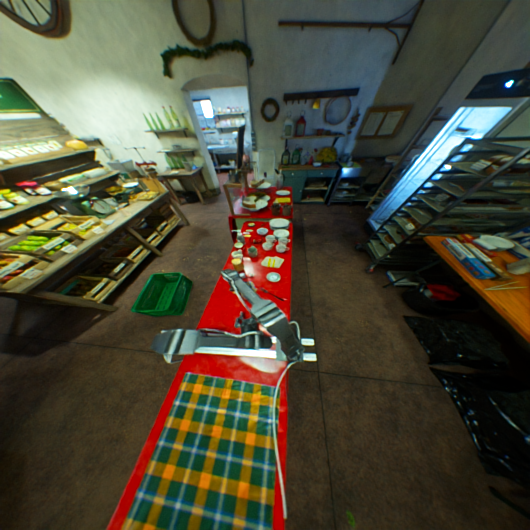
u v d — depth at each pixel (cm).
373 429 97.6
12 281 102.4
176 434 55.2
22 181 142.0
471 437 93.4
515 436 80.4
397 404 105.2
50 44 192.7
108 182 212.2
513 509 76.7
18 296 146.3
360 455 90.7
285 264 112.7
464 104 120.3
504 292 86.7
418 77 189.5
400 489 82.1
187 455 51.7
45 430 104.2
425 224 118.6
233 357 71.7
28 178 145.2
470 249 105.3
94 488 86.8
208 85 220.6
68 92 231.7
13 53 202.4
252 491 46.2
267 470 48.8
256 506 44.4
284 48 179.7
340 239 236.6
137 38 183.0
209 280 190.8
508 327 129.2
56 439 101.0
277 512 43.7
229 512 44.0
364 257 206.7
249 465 49.6
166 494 46.5
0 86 127.0
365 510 78.4
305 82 201.5
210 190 365.3
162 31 177.0
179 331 45.4
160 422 57.6
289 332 46.1
